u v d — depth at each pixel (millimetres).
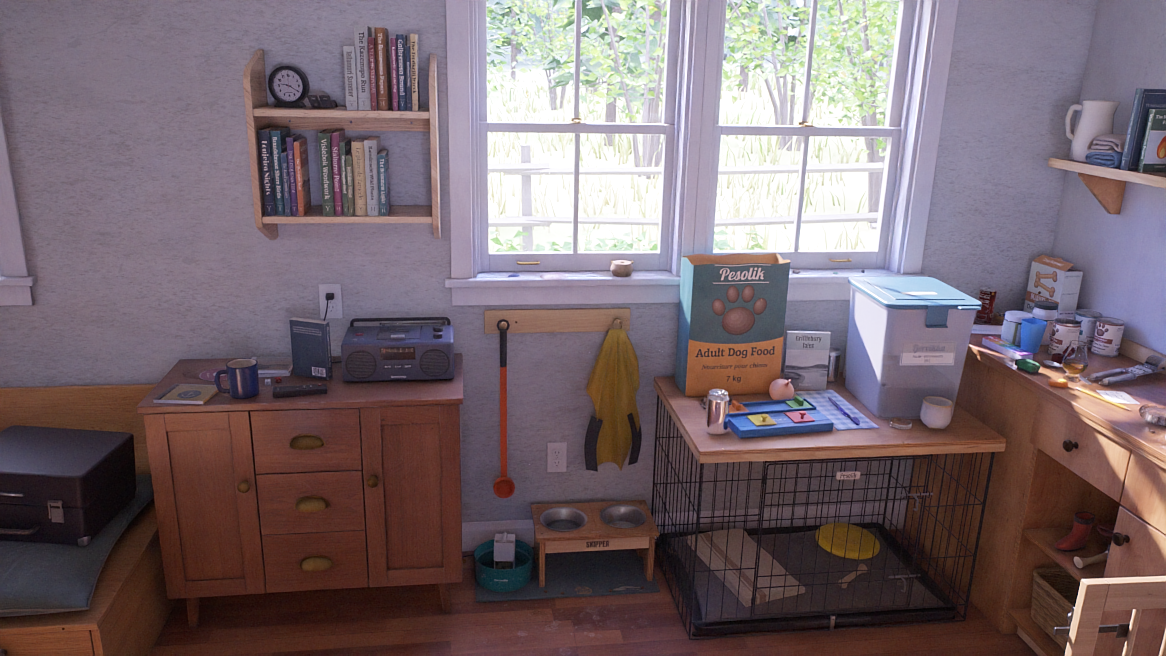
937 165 2960
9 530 2313
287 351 2844
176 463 2486
